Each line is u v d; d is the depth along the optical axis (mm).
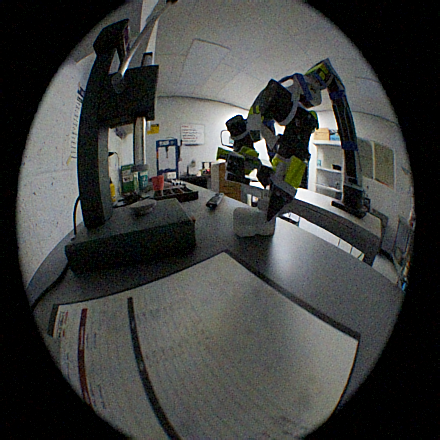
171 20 408
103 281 122
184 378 51
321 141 2005
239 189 2095
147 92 151
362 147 3134
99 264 135
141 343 68
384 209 806
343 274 112
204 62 1330
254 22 468
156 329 84
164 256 188
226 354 69
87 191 148
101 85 98
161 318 95
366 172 3292
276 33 536
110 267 150
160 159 2639
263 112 165
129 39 86
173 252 189
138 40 75
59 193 186
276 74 1420
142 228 168
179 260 184
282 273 148
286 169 165
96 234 144
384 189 749
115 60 97
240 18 448
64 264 114
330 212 270
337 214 245
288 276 141
